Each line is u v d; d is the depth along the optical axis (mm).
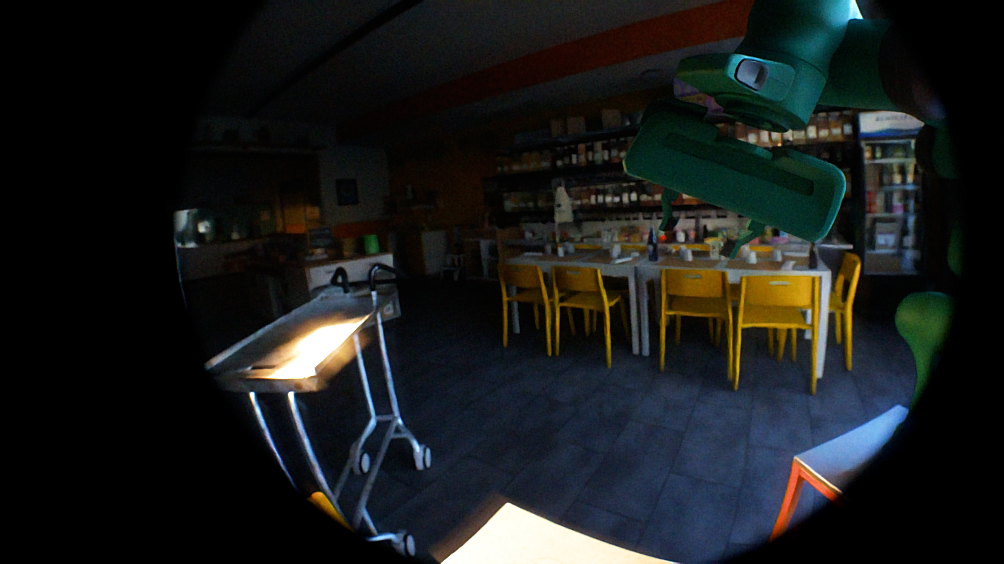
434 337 3118
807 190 287
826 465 576
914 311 510
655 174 334
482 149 5483
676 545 990
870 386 1758
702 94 3370
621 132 4117
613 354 2586
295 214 8525
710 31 2792
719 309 2228
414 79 4141
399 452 1555
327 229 3402
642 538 1042
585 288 2404
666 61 3234
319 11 2358
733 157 308
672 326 3061
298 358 790
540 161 4357
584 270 2365
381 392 2143
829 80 295
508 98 4159
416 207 6346
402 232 5818
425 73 3987
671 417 1763
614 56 3241
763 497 1148
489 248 5200
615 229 4471
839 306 2046
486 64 3896
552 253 3259
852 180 2946
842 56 277
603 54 3292
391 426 1395
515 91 3910
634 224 4290
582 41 3382
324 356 764
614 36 3215
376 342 3024
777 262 2229
